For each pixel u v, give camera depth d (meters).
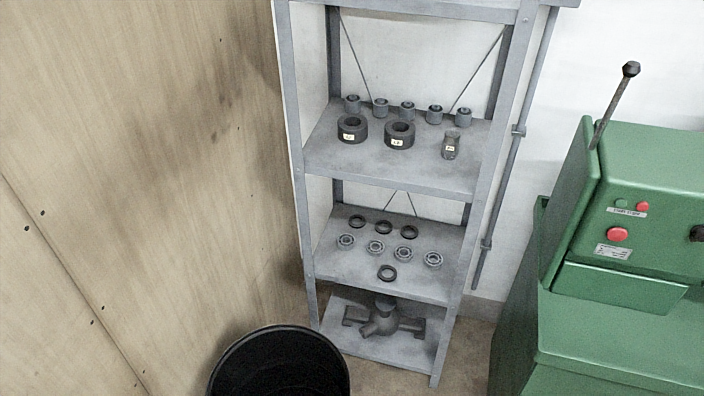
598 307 1.231
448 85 1.377
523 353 1.347
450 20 1.251
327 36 1.342
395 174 1.223
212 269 1.300
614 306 1.233
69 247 0.782
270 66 1.428
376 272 1.564
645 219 0.985
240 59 1.237
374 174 1.223
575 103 1.311
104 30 0.770
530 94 1.285
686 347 1.150
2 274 0.670
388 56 1.366
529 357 1.266
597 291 1.213
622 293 1.194
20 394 0.739
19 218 0.680
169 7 0.919
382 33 1.324
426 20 1.267
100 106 0.792
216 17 1.088
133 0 0.821
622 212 0.988
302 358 1.520
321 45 1.399
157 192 0.990
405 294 1.513
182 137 1.043
